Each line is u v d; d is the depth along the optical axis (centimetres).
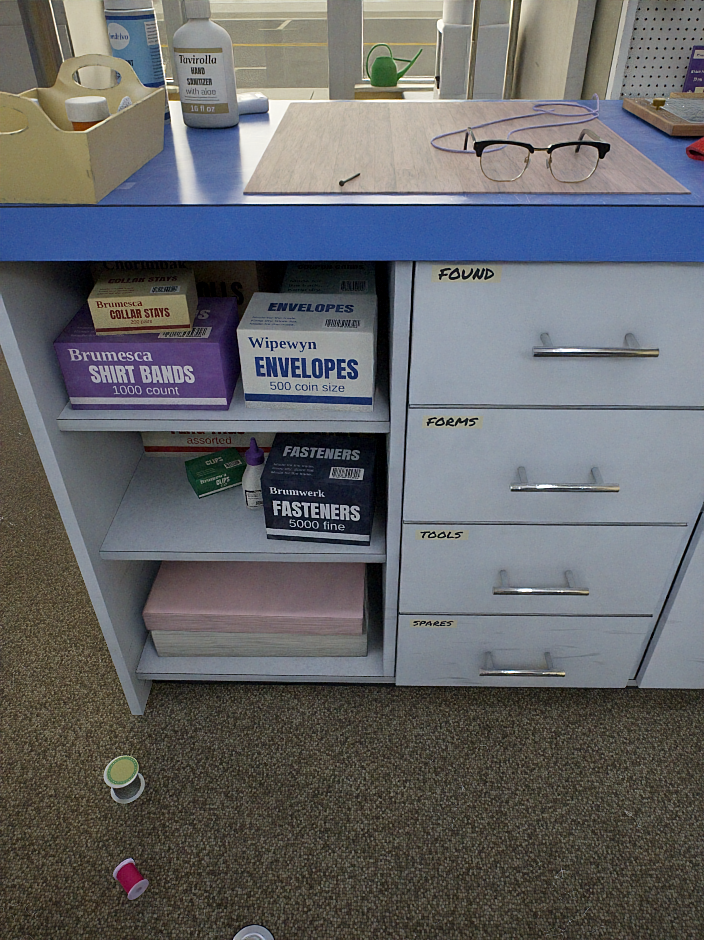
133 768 112.7
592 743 121.4
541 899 101.5
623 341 78.6
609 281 74.3
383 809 112.4
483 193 70.1
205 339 86.3
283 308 89.9
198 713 126.7
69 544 162.6
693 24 206.4
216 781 116.3
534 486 86.4
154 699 129.1
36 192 67.8
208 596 120.6
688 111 95.1
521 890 102.5
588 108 104.2
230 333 92.6
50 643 139.6
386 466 109.4
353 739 122.4
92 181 66.6
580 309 76.3
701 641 110.5
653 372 80.9
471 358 80.3
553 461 89.1
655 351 74.5
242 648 122.8
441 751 120.4
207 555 105.1
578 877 103.9
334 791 114.9
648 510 93.9
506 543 98.2
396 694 129.7
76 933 98.3
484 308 76.5
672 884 102.9
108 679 132.7
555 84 256.9
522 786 115.3
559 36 251.4
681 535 96.5
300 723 125.0
